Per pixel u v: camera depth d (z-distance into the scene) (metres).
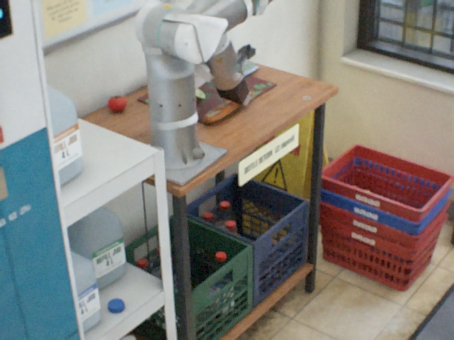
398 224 2.788
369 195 2.801
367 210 2.851
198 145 2.085
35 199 1.385
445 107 3.138
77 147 1.748
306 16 3.239
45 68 2.169
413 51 3.341
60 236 1.470
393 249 2.850
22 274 1.415
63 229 1.471
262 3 1.963
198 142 2.094
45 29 2.106
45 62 2.161
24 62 1.264
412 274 2.909
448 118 3.151
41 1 2.060
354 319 2.807
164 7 1.890
